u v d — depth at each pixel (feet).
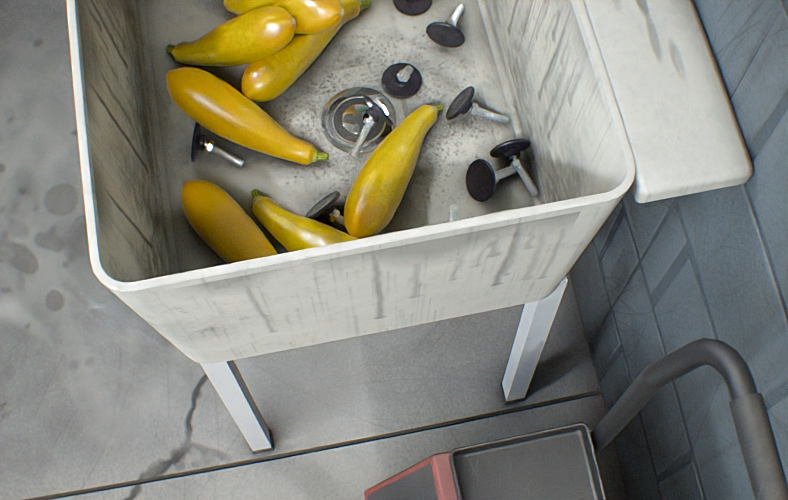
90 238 3.175
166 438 5.811
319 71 4.508
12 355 5.984
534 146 4.232
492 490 3.798
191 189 4.130
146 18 4.618
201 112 4.184
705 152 3.233
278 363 5.944
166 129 4.430
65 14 6.751
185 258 4.235
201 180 4.167
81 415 5.861
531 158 4.307
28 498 5.705
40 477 5.744
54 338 6.015
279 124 4.426
